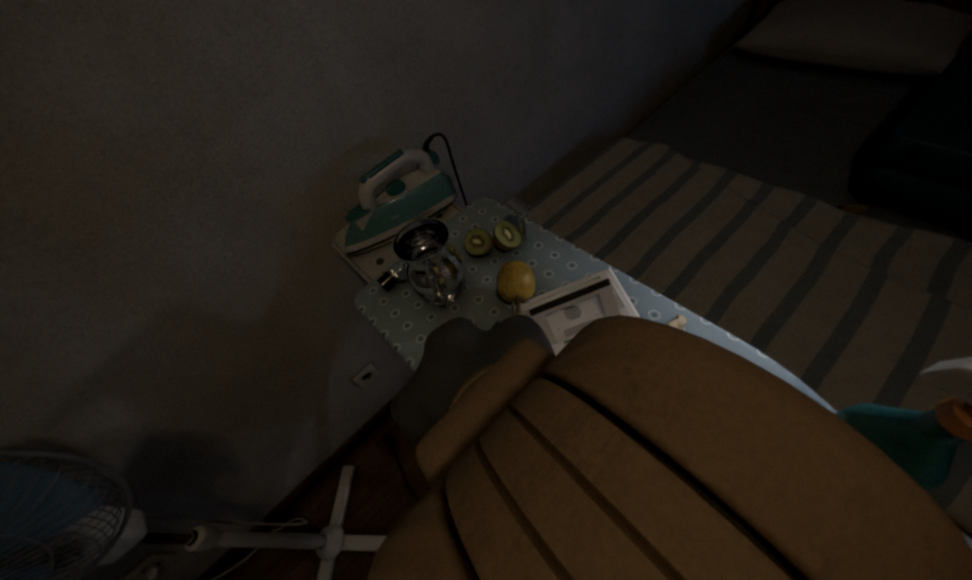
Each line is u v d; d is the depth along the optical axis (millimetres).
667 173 1217
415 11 758
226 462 1034
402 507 1268
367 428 1418
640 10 1266
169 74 559
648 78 1537
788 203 1088
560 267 653
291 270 867
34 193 528
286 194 770
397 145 889
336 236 856
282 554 1254
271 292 861
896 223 1064
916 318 806
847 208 1076
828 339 815
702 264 988
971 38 1466
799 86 1516
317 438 1258
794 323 850
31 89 479
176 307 736
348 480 1328
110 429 770
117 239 618
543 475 53
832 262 921
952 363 278
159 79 555
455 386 168
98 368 697
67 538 557
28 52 463
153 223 640
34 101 486
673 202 1138
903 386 736
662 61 1544
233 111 636
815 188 1194
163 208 639
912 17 1362
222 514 1130
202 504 1053
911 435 315
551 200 1248
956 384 271
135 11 505
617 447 51
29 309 587
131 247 636
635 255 1048
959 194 956
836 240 991
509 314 616
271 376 987
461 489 61
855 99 1403
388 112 831
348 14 680
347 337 1108
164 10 523
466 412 115
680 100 1611
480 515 54
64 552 565
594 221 1154
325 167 797
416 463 1345
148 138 580
